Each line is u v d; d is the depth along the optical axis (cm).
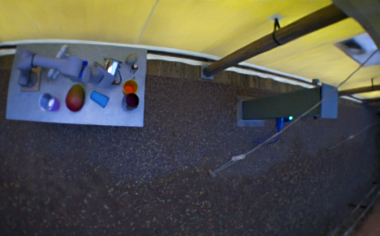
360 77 234.0
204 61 221.5
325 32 132.5
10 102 82.8
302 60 205.9
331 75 249.1
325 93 137.2
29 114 88.5
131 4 115.4
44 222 139.0
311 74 258.7
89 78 69.5
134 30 154.0
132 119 113.7
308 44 162.5
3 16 87.0
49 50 95.0
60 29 135.2
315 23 91.2
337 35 131.8
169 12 128.9
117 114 110.5
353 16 32.7
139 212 181.8
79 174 162.8
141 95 116.8
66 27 133.8
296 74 266.4
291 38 112.9
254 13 124.5
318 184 301.4
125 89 113.0
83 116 102.5
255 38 165.2
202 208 208.8
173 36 169.8
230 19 137.1
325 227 321.3
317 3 96.9
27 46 88.3
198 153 211.7
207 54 213.2
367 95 362.6
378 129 514.2
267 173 248.0
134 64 116.2
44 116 92.7
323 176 309.0
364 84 270.6
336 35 132.4
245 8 119.8
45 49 93.9
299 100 159.7
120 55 113.1
